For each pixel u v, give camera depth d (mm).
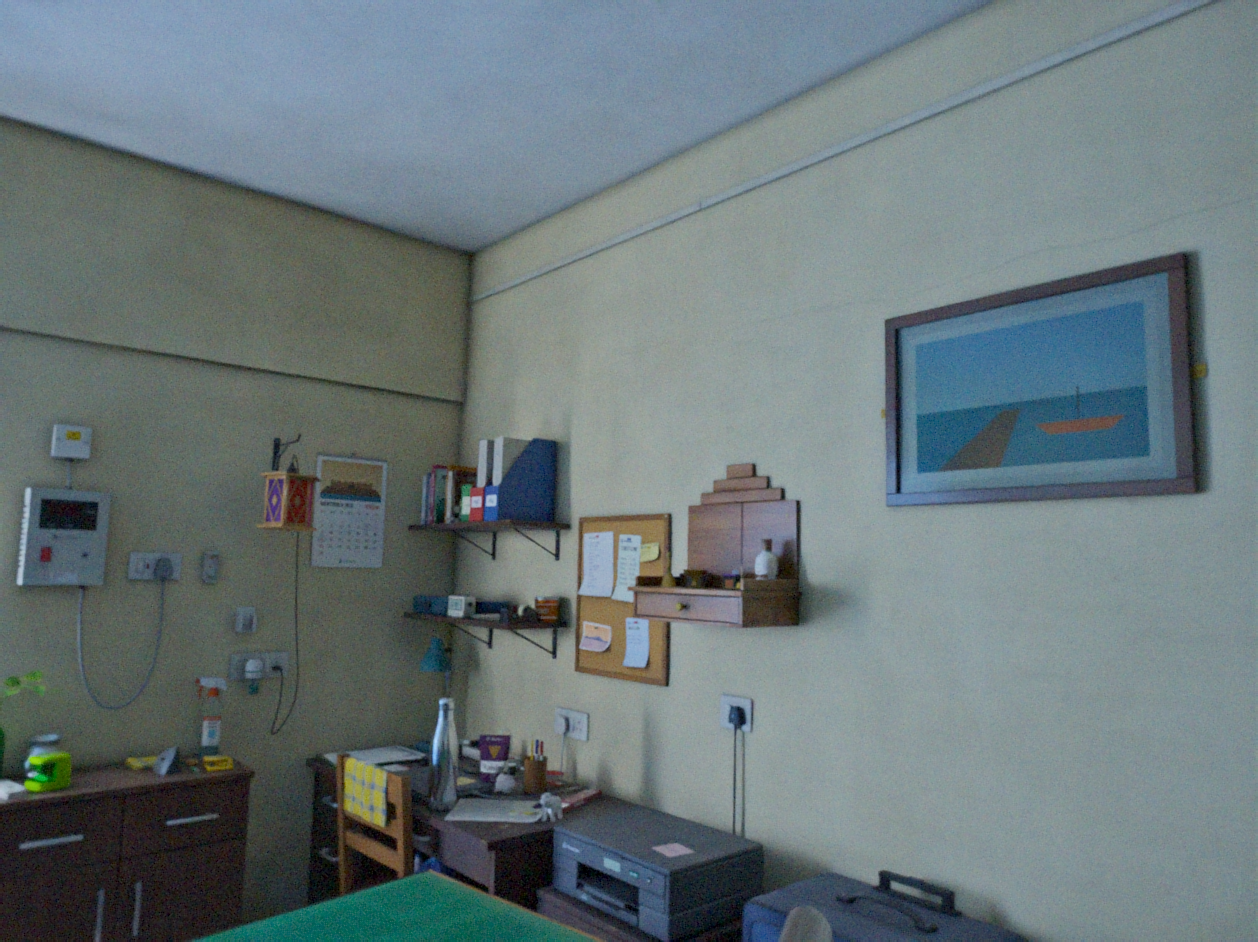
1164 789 1611
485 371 3551
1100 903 1674
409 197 3152
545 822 2388
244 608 3038
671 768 2565
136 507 2839
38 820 2328
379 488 3393
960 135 2039
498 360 3483
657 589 2334
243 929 1720
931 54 2116
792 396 2346
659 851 2071
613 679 2794
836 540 2200
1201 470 1610
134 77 2408
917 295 2087
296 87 2439
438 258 3612
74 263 2747
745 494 2426
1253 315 1570
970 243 1996
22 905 2294
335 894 2898
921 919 1749
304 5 2079
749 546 2399
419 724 3446
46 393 2697
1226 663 1555
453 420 3637
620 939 2001
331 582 3250
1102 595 1720
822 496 2244
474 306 3663
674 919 1939
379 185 3058
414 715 3435
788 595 2229
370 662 3330
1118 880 1655
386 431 3436
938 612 1977
